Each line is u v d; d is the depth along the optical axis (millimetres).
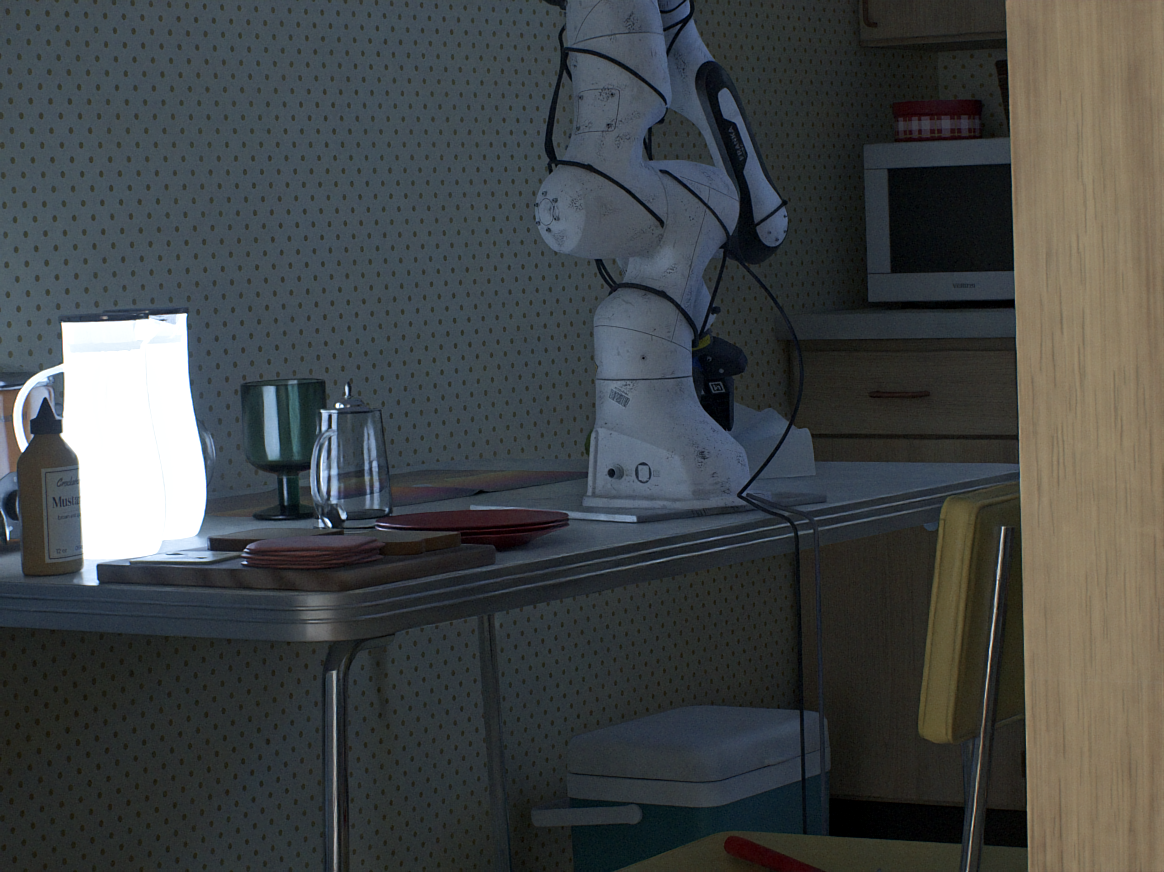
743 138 4078
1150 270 1056
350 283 4613
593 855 4825
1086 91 1064
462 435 4840
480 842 4879
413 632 4739
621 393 3809
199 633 3128
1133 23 1054
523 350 4971
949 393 5462
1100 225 1065
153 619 3157
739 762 4773
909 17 5767
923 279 5670
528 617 4984
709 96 4041
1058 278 1074
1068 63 1067
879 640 5551
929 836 5630
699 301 4145
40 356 4083
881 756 5563
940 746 5502
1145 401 1060
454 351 4822
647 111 3804
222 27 4376
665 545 3517
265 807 4455
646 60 3813
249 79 4425
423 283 4758
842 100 5802
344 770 3164
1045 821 1089
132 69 4225
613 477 3794
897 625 5531
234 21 4397
